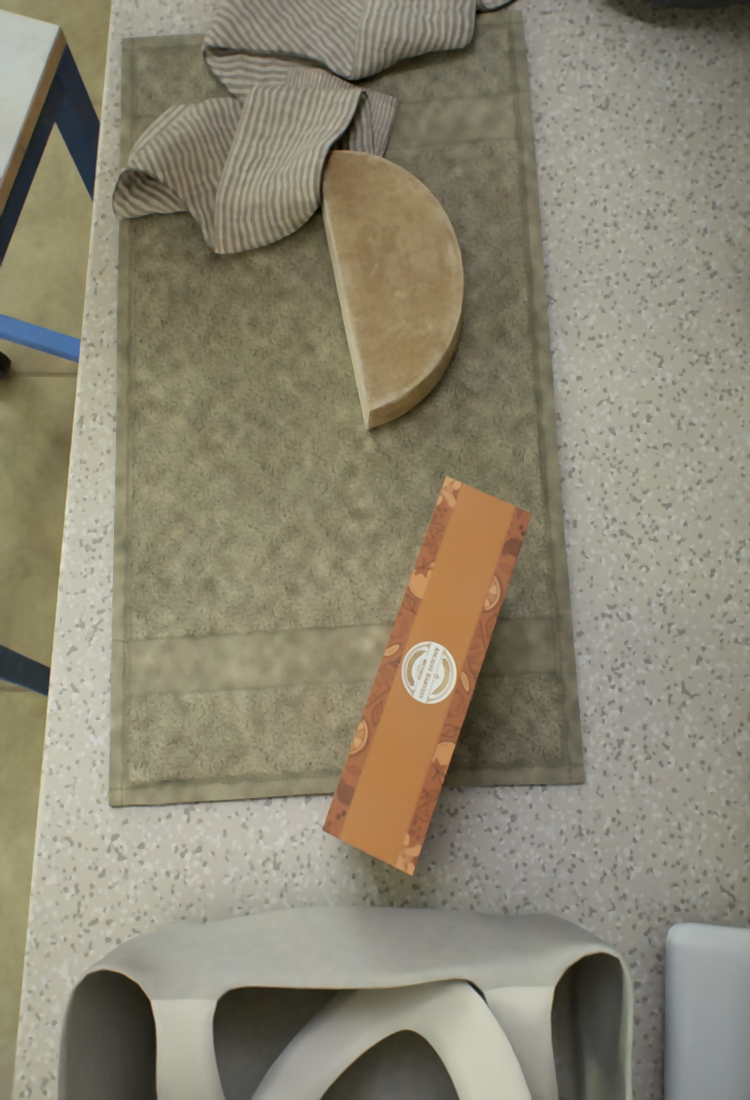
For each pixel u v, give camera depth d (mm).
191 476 511
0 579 1460
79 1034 346
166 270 538
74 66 764
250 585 496
